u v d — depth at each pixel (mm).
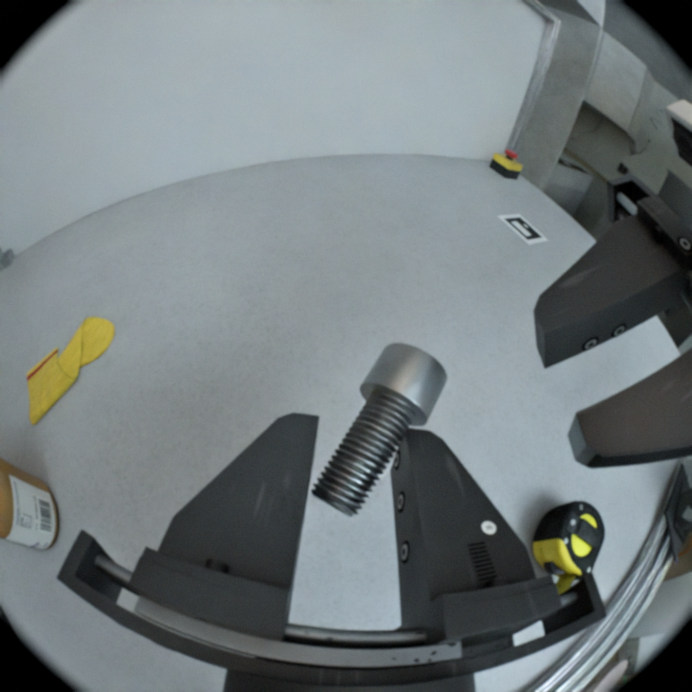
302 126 511
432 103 561
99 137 311
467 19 350
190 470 225
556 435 287
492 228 514
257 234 404
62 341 265
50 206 334
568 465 266
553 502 241
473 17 344
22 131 168
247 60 344
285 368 294
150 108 331
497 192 634
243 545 63
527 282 435
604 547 204
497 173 732
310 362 302
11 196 243
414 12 330
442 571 62
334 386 291
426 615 52
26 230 322
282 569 59
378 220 460
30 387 219
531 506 239
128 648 103
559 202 1369
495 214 554
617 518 224
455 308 372
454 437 276
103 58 186
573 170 1163
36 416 199
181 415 251
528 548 213
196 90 350
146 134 367
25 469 169
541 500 243
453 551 68
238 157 508
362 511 229
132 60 229
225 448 242
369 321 341
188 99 357
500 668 130
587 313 78
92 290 314
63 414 220
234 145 482
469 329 356
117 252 358
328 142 568
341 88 466
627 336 419
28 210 298
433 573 61
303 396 281
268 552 63
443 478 95
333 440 261
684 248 53
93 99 242
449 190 577
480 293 397
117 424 232
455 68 482
